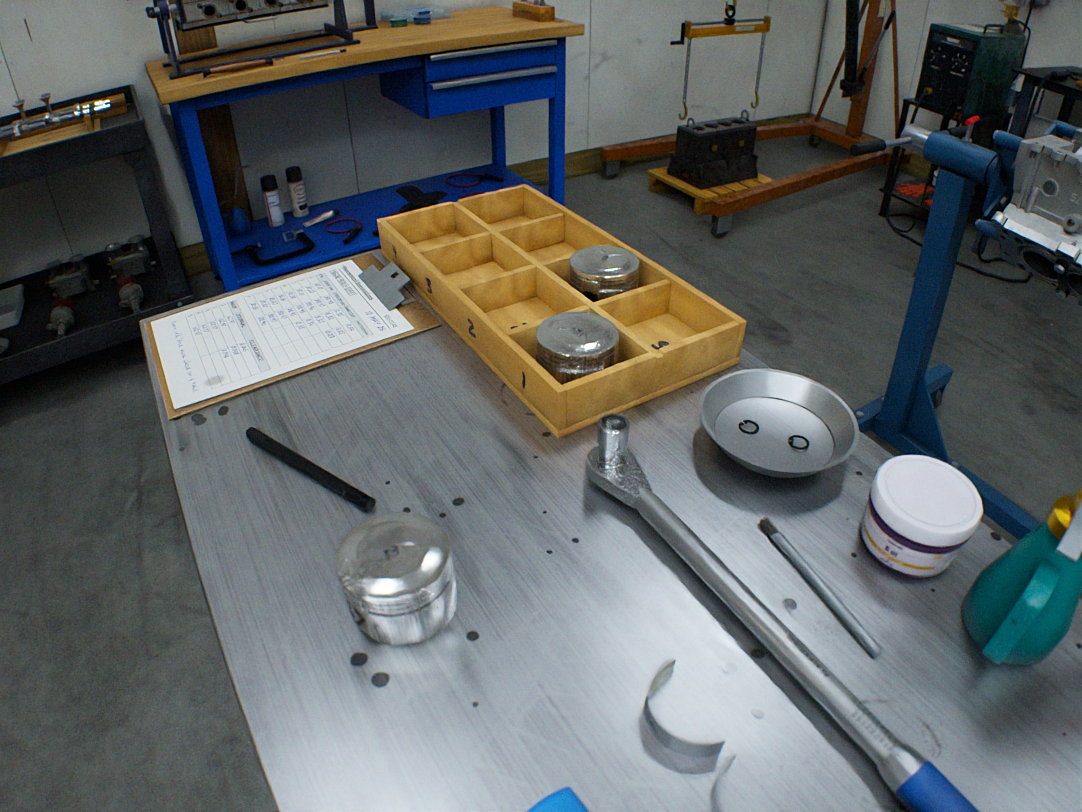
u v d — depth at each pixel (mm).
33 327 2173
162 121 2393
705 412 651
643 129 3653
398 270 881
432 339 799
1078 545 366
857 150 1368
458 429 677
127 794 1169
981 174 1336
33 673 1355
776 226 3154
